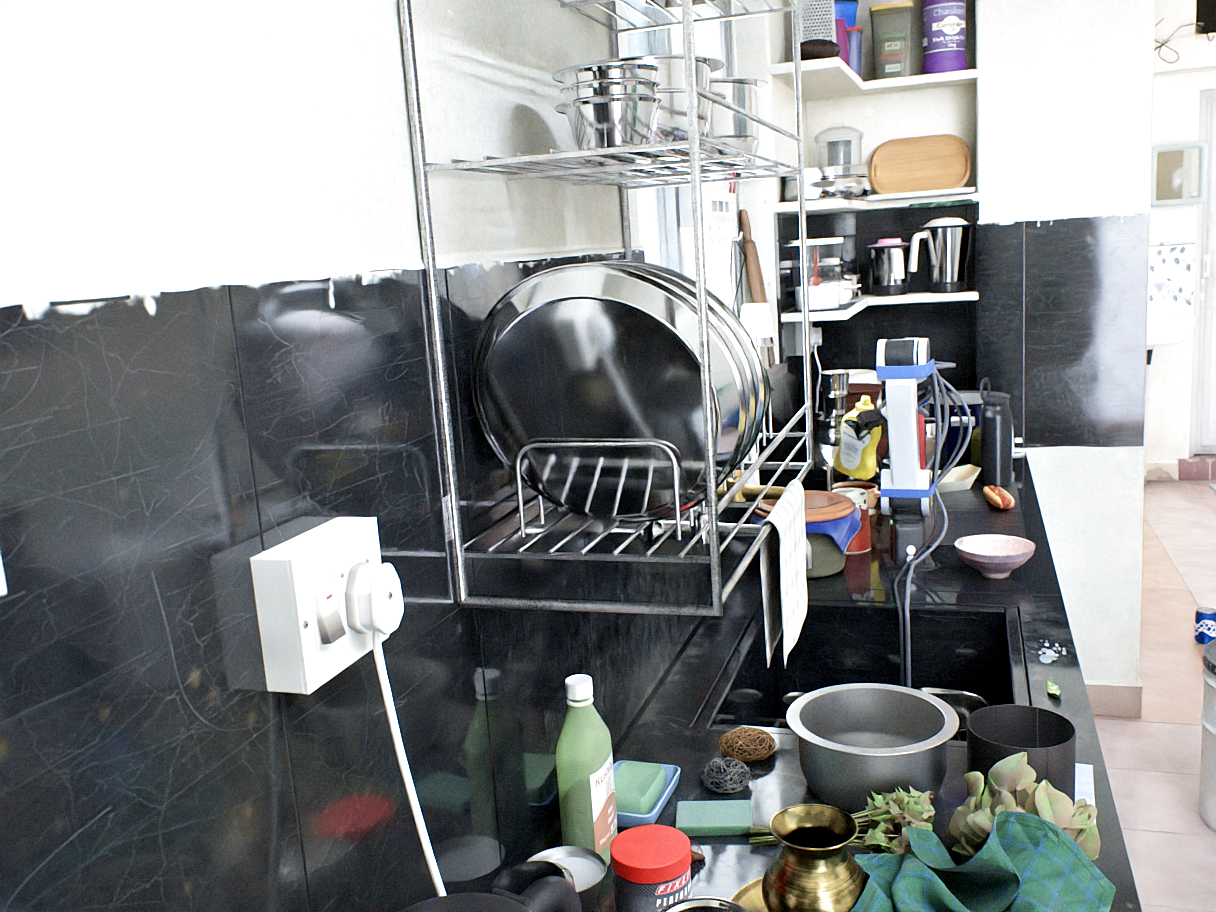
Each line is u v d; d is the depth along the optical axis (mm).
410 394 920
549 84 1241
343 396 822
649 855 1013
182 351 654
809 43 2654
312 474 782
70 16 578
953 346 3232
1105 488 3063
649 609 943
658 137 1065
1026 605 1876
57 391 564
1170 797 2717
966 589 1979
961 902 1054
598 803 1146
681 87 1062
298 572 711
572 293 927
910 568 2085
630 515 1022
